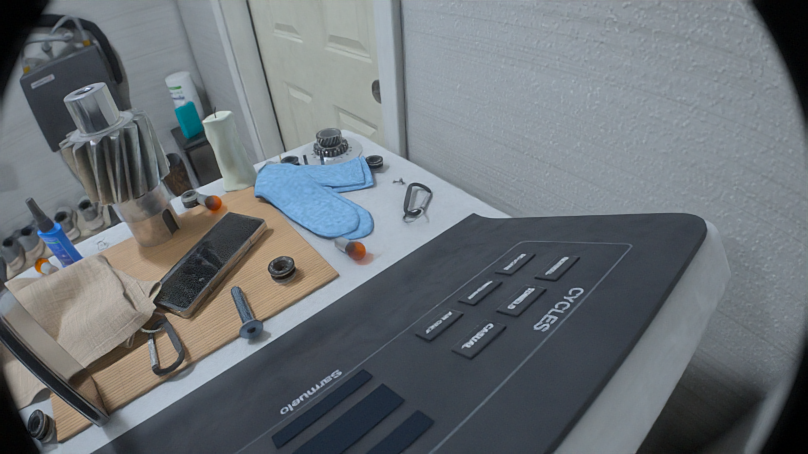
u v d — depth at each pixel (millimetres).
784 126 266
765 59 255
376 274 411
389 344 279
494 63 489
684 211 380
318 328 355
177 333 359
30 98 1322
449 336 256
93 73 1467
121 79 1623
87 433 281
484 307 274
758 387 378
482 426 172
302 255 438
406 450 176
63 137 1499
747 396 395
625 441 177
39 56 1356
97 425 279
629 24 338
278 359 328
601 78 388
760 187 306
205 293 386
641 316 194
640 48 341
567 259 286
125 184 392
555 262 289
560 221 366
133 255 453
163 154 429
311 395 255
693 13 288
